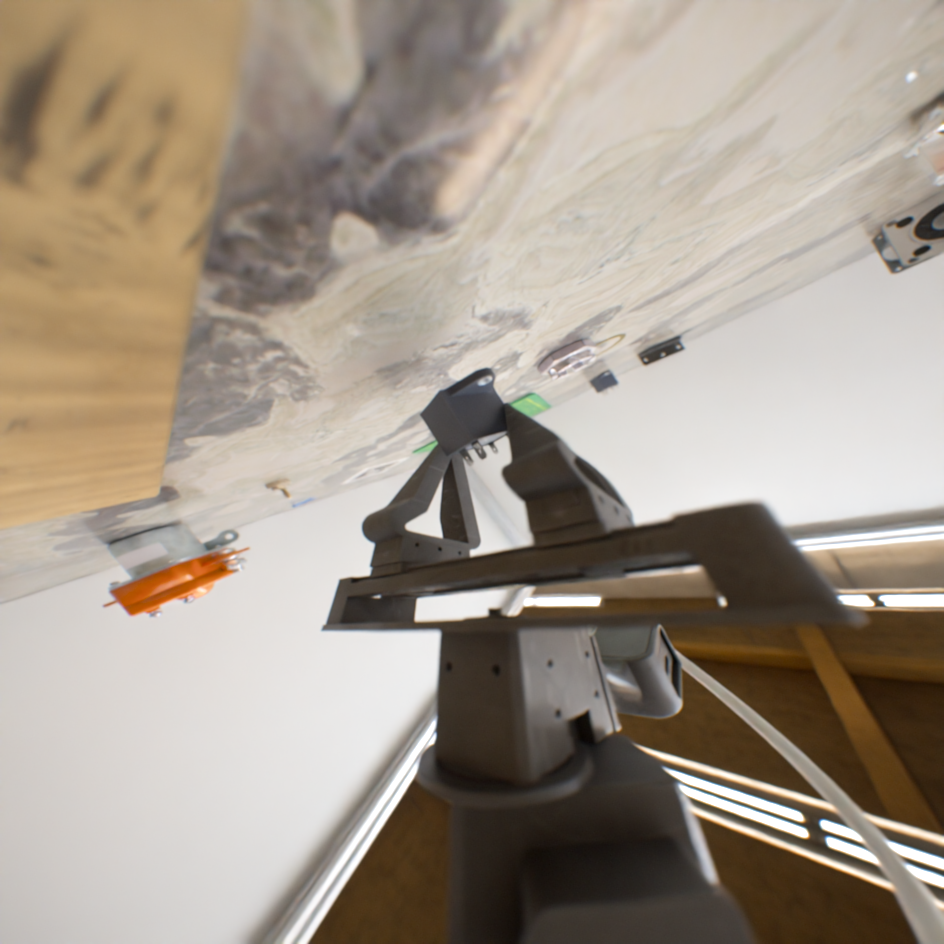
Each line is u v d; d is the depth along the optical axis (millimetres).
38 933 238
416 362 145
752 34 59
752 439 548
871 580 3285
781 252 219
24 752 268
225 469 182
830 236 232
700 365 540
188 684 351
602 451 694
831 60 73
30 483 88
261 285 69
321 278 74
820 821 1597
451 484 147
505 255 94
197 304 67
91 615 327
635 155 77
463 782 56
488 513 913
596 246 110
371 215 63
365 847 369
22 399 58
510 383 272
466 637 78
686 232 129
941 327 399
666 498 668
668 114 69
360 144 50
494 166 64
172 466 146
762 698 2817
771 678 2952
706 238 143
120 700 315
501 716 63
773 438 533
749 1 53
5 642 286
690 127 75
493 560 79
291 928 305
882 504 500
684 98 67
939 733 2148
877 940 1544
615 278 145
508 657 68
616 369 492
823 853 1504
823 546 541
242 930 300
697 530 54
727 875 1929
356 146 50
